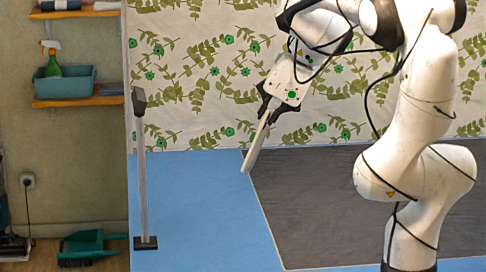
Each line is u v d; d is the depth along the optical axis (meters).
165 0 2.789
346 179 2.703
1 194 4.059
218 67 2.879
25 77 4.027
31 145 4.131
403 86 1.705
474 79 3.006
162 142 2.934
